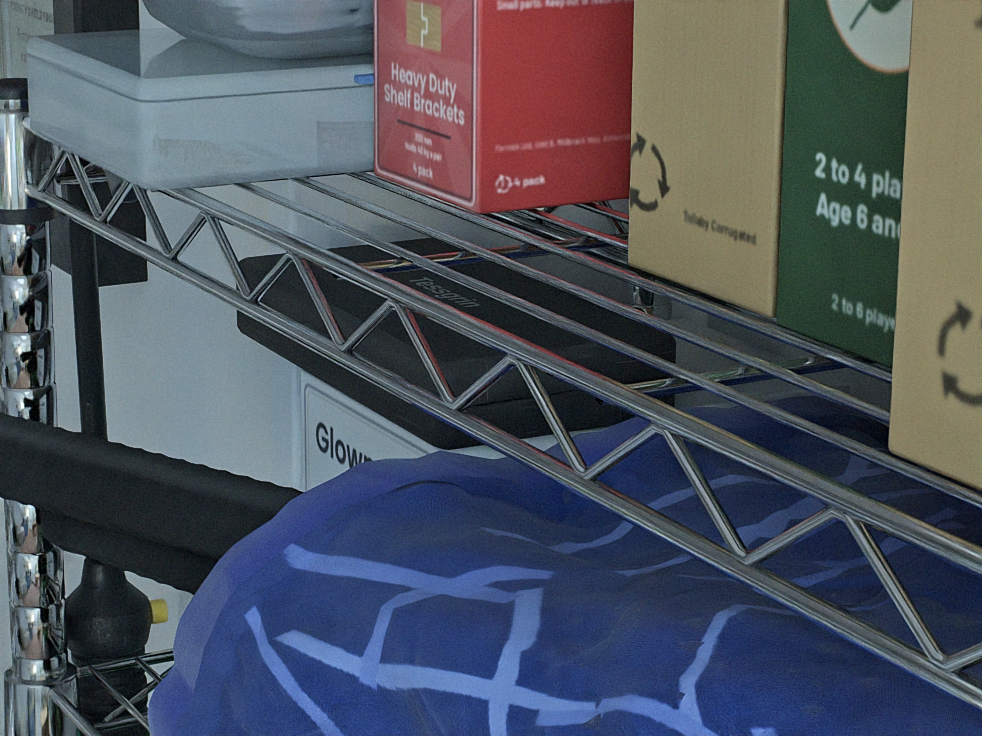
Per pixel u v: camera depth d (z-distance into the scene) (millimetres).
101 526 893
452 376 902
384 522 777
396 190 853
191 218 1233
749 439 860
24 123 991
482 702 667
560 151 814
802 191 642
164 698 783
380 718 713
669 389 621
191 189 845
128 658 1098
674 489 812
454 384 903
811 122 635
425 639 697
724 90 673
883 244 614
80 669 1086
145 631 1108
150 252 882
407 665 698
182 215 1244
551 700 659
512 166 806
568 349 927
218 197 1197
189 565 894
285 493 845
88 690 1107
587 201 824
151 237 1288
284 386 1151
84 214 943
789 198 648
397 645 706
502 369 654
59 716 1070
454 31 802
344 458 994
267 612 764
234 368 1207
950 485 528
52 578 1057
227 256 818
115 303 1352
